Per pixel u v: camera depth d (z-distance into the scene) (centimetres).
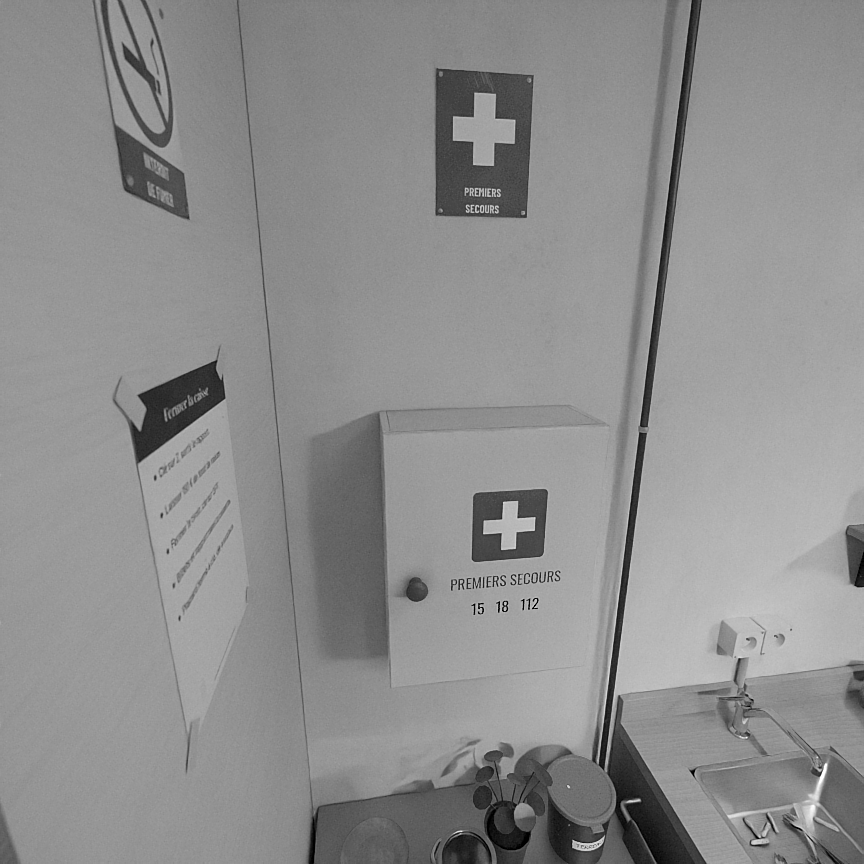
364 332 77.3
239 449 56.3
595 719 107.8
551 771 95.4
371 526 86.8
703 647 106.7
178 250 39.9
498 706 102.6
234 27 61.7
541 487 72.7
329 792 102.1
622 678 105.7
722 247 82.4
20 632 20.5
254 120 67.3
